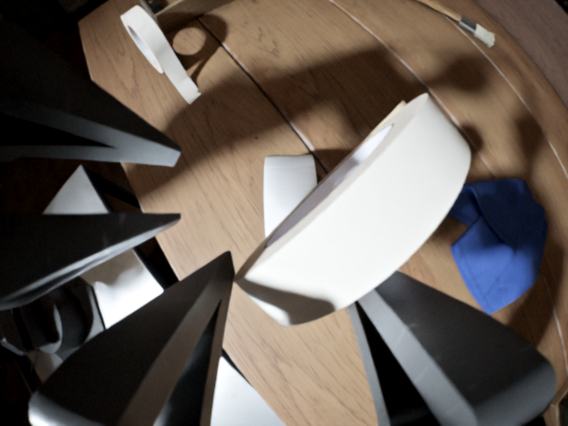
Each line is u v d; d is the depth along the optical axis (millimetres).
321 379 236
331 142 278
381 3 323
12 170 1215
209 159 276
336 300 61
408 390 58
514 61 311
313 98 288
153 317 55
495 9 311
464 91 293
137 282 444
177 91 292
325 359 240
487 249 249
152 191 271
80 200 472
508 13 290
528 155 277
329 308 63
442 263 255
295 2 321
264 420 399
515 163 275
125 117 56
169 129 283
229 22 313
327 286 61
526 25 272
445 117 67
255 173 272
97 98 50
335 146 277
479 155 278
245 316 248
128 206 1155
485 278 248
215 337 74
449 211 262
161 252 1117
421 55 302
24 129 52
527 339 233
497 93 294
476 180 270
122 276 445
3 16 866
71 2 299
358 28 310
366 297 68
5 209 1167
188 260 258
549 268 249
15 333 265
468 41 313
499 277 246
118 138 58
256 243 260
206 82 294
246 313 249
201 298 66
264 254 79
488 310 238
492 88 296
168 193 270
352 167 127
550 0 180
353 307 80
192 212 266
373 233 55
